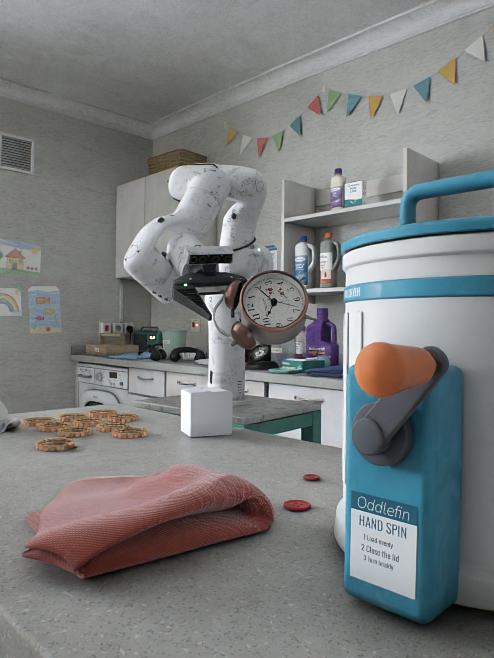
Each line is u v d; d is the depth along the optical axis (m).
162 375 2.913
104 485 0.641
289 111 3.111
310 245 2.722
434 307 0.390
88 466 0.767
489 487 0.370
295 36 2.734
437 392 0.345
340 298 2.859
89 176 3.707
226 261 1.017
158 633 0.349
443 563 0.355
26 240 3.406
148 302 4.061
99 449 0.874
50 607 0.378
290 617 0.371
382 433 0.342
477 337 0.373
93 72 3.142
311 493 0.654
